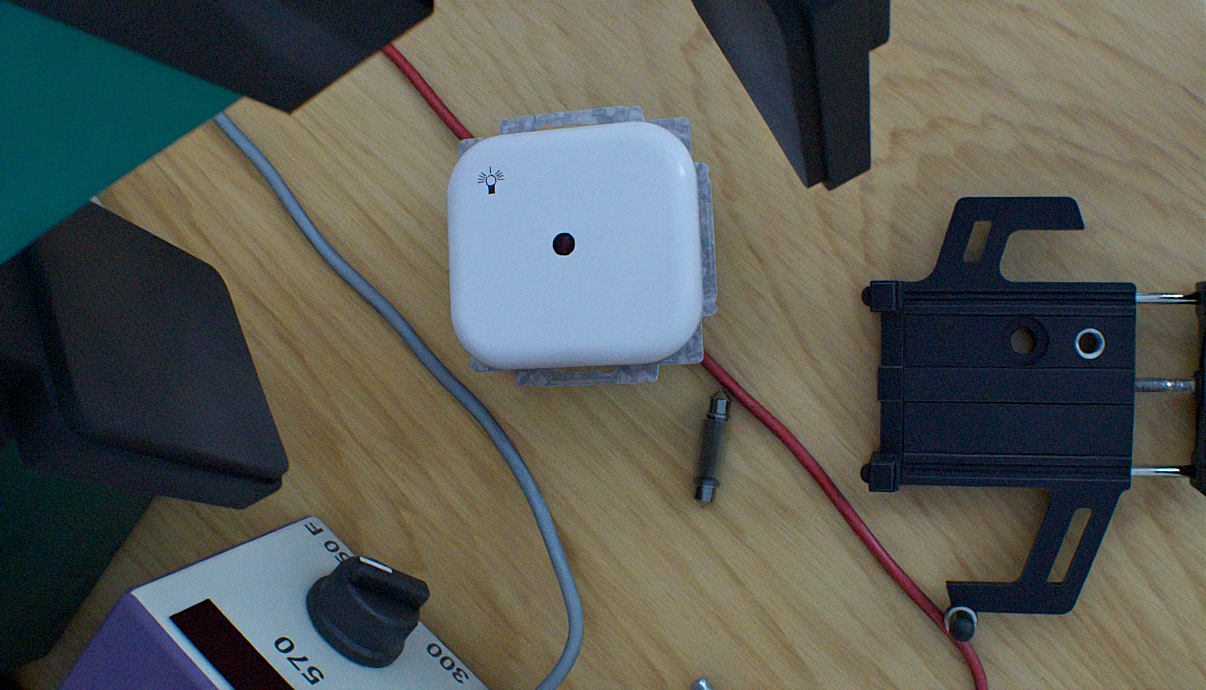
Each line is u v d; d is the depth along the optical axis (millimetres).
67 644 363
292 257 326
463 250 267
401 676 288
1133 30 262
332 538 320
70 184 51
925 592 288
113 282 103
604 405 306
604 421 306
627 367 272
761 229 291
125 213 340
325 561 307
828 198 286
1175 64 260
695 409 300
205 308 121
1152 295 258
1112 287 258
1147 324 268
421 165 313
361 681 273
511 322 264
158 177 336
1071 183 270
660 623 307
